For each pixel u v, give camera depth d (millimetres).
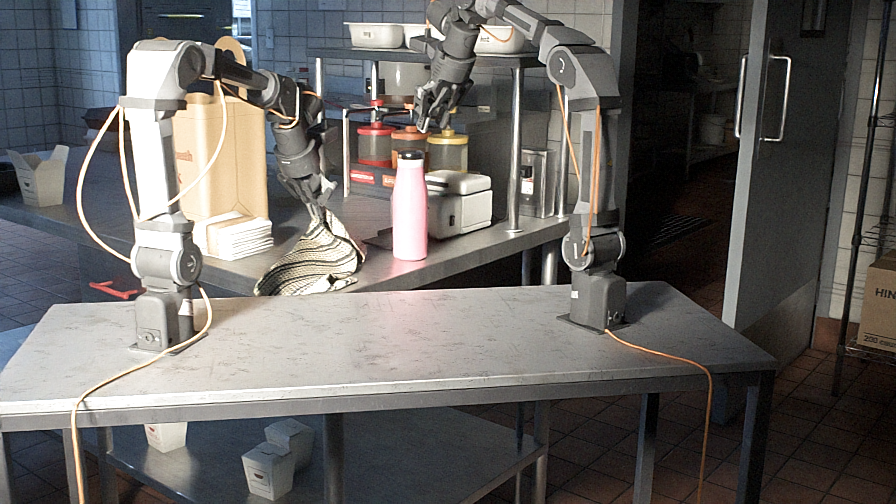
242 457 2076
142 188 1231
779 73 2841
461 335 1353
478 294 1554
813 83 3156
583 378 1225
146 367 1210
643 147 8077
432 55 1624
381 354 1272
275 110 1501
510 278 4369
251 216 1879
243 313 1436
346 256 1707
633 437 2935
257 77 1400
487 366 1234
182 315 1280
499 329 1381
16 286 4436
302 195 1633
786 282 3313
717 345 1326
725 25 9127
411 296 1537
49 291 4365
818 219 3522
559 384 1223
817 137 3313
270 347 1291
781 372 3496
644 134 8047
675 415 3103
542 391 1221
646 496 1741
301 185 1621
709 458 2799
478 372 1213
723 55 9220
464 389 1200
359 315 1436
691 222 6050
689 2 8333
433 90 1611
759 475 1321
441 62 1578
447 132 2273
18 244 5238
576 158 4295
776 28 2747
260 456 2064
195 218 1906
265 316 1423
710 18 8789
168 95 1193
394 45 2309
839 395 3284
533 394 1219
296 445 2177
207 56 1250
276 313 1439
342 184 2608
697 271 4893
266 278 1630
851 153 3507
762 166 2863
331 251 1718
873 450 2860
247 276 1686
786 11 2795
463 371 1215
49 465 2687
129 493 2540
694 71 7659
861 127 3465
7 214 2258
